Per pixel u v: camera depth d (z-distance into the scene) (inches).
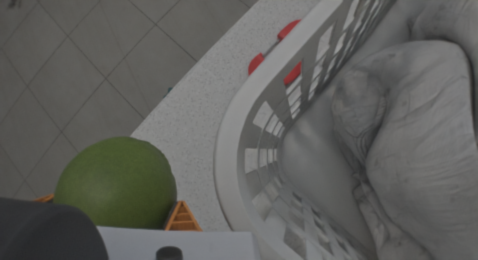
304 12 13.92
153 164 5.66
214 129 13.48
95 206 4.77
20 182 49.93
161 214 5.45
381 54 9.25
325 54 7.49
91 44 52.26
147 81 50.76
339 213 12.61
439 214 8.04
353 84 9.95
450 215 7.78
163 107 13.72
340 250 8.33
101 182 4.95
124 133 49.91
